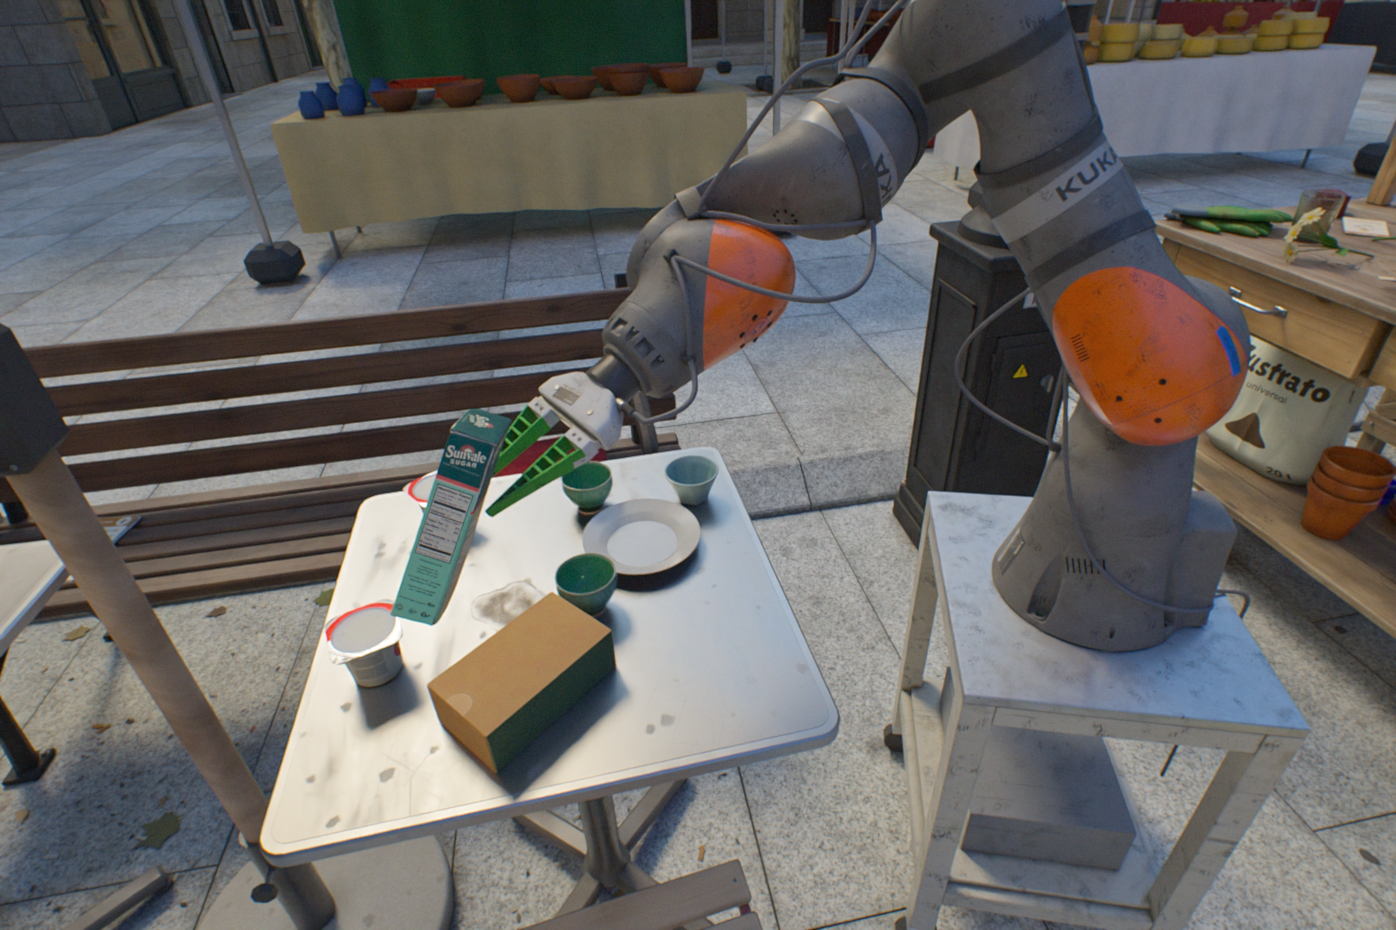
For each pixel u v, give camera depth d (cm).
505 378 170.9
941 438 190.5
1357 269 148.4
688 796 148.8
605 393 68.7
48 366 154.6
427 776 74.2
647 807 141.0
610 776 73.4
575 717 79.6
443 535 60.0
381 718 80.6
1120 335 74.2
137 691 178.2
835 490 230.5
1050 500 93.1
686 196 74.2
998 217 81.6
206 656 187.1
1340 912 125.1
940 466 193.1
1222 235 170.7
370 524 111.1
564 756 75.5
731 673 83.8
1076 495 89.5
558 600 86.6
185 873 139.6
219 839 145.2
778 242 72.0
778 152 72.6
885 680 171.5
